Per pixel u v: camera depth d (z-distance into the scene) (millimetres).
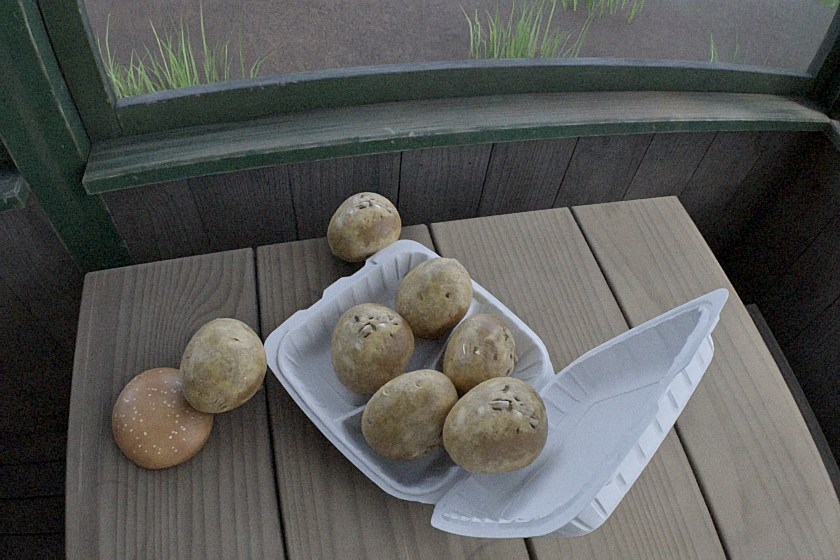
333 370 490
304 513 416
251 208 712
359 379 441
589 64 680
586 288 568
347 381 448
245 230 744
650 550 411
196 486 419
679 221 641
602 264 591
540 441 366
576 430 397
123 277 533
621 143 771
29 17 419
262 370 433
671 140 788
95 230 667
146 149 592
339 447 418
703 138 800
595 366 428
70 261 700
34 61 452
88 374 467
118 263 731
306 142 612
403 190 754
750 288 1093
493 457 359
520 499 362
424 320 466
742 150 847
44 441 1112
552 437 415
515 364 456
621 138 762
